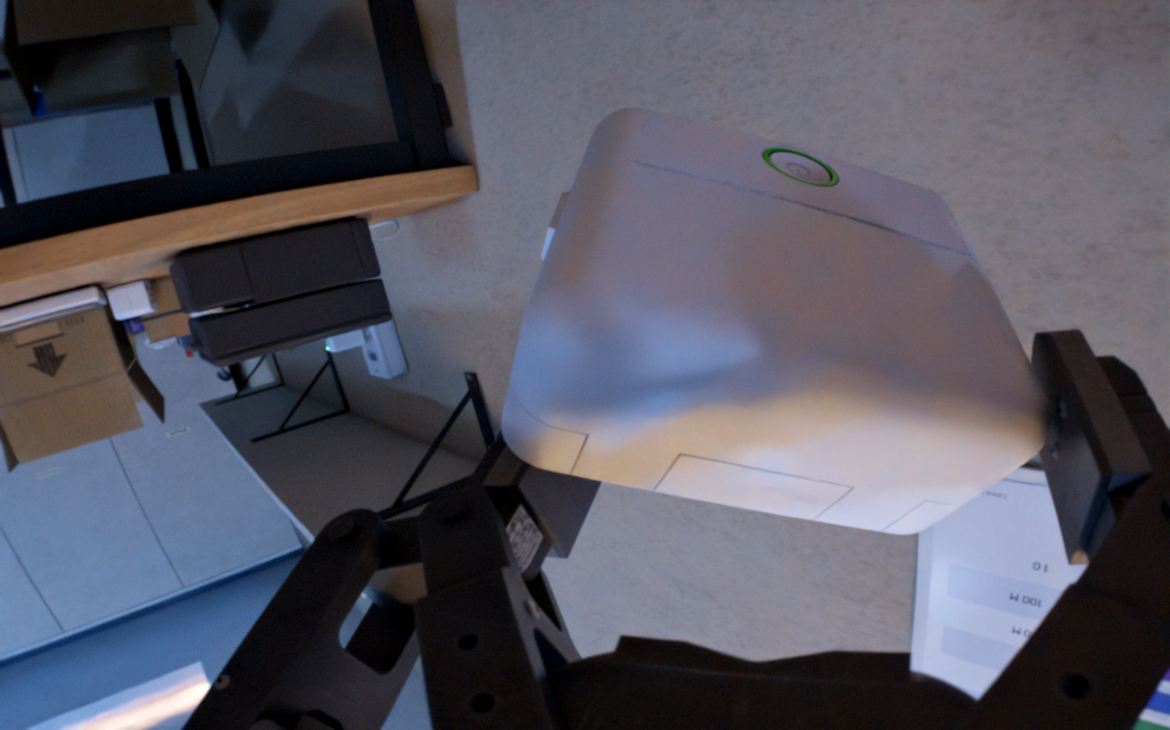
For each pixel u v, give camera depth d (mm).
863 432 80
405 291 816
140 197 436
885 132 293
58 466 1833
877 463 85
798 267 88
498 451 112
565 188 503
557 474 107
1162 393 229
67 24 639
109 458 1942
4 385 691
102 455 1927
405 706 1753
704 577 545
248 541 2269
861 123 301
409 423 982
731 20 332
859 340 79
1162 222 208
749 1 317
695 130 116
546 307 78
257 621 84
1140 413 70
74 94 902
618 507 611
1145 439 66
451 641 66
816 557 434
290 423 1218
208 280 497
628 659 65
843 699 52
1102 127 213
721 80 355
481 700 59
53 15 626
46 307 534
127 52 937
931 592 359
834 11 284
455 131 595
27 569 1765
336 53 745
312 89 846
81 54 888
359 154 544
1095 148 219
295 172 511
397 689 92
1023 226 258
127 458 1981
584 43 425
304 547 2881
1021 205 255
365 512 100
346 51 721
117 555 1965
